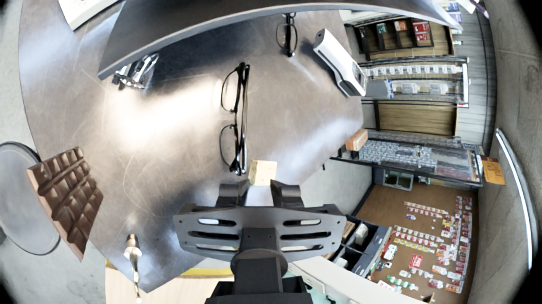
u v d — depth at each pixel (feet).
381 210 9.276
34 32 0.187
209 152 0.796
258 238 0.405
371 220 8.975
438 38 5.251
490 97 3.823
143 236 0.625
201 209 0.489
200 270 1.179
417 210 7.822
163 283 0.675
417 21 5.377
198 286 1.051
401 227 7.499
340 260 6.561
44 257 1.415
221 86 0.792
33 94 0.268
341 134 1.492
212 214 0.438
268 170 0.934
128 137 0.573
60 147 0.387
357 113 1.675
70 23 0.281
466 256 3.530
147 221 0.638
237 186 0.582
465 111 5.555
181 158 0.719
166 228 0.693
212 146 0.802
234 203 0.528
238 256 0.336
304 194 6.616
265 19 0.885
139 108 0.588
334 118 1.393
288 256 0.473
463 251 3.877
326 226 0.452
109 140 0.525
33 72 0.246
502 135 2.947
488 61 3.187
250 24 0.833
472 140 5.585
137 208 0.610
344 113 1.495
